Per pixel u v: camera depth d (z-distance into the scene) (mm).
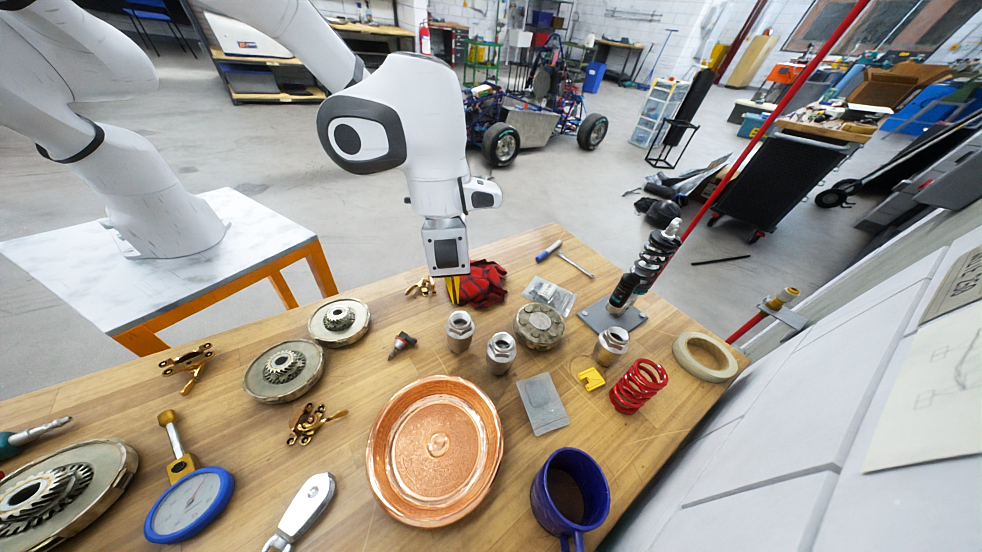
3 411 447
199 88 4225
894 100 2608
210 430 442
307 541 368
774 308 696
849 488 189
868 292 533
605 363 583
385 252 2138
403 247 2203
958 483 151
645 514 414
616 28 9066
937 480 159
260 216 811
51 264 621
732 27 10420
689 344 660
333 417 455
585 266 828
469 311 660
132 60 532
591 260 852
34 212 2038
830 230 3140
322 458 429
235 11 342
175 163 2701
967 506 142
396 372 535
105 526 370
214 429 444
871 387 269
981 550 127
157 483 397
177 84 4209
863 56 8452
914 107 6569
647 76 8776
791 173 2374
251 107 3976
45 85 476
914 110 6577
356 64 394
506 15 8724
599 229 2707
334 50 395
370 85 328
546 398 509
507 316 661
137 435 433
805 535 185
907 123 6482
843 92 8741
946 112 6366
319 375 501
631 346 637
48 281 592
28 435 413
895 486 170
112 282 603
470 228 2490
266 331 569
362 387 508
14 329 1463
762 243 2818
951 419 181
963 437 167
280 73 4479
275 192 2555
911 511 154
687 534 283
